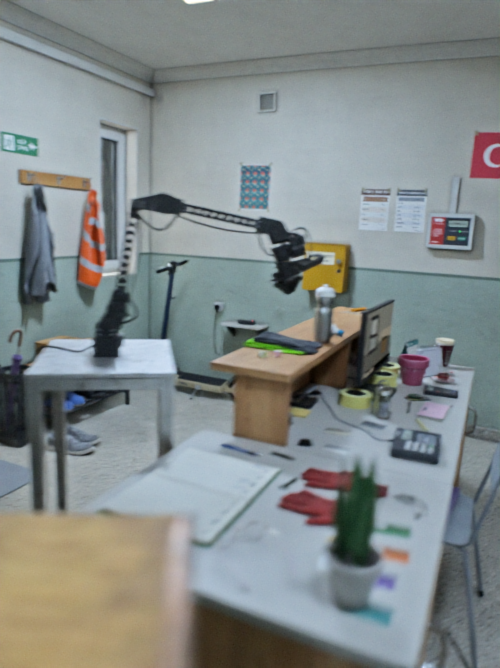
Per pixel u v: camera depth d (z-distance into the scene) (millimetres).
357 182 3897
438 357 2629
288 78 3987
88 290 4115
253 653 1001
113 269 4538
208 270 4553
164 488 1369
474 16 2990
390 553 1148
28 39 3263
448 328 3792
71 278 3932
